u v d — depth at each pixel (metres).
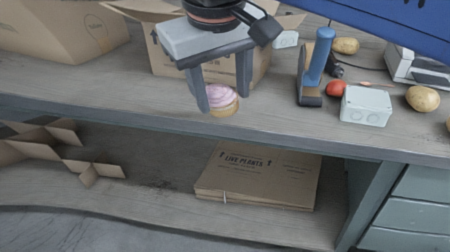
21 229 1.211
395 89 0.830
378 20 0.129
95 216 1.275
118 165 1.281
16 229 1.212
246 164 1.262
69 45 0.736
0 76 0.653
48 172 1.200
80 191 1.132
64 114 0.694
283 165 1.282
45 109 0.625
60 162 1.254
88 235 1.194
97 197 1.118
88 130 1.466
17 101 0.618
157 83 0.713
